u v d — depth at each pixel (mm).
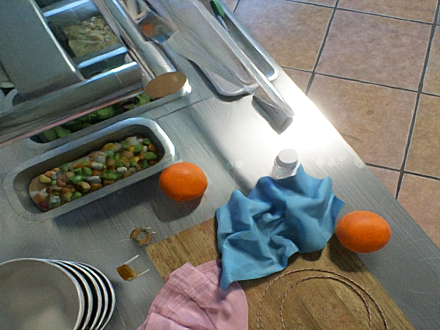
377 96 1676
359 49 1767
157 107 719
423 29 1795
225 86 733
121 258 624
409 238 619
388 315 576
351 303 584
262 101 702
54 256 629
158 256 620
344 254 611
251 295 593
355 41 1784
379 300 584
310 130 694
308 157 676
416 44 1766
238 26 765
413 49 1757
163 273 610
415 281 595
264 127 700
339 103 1670
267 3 1884
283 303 588
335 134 690
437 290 589
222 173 670
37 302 485
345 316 578
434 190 1515
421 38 1777
